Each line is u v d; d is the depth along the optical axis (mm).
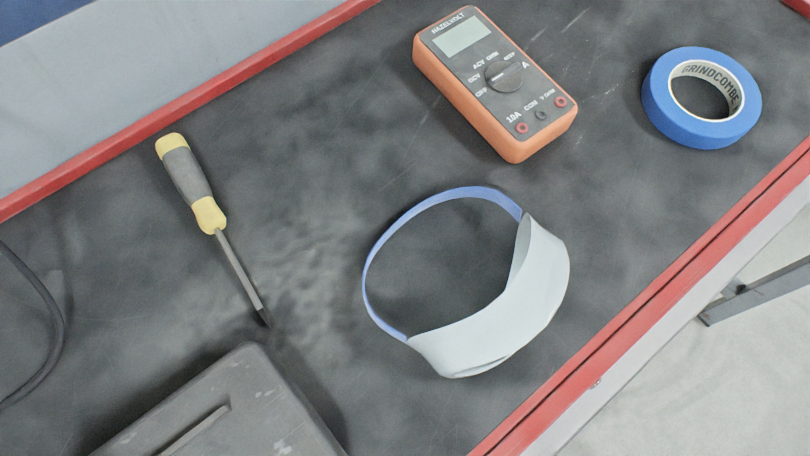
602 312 512
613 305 515
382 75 612
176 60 583
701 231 549
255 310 501
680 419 1350
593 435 1328
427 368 486
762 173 579
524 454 496
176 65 588
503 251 533
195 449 404
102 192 543
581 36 645
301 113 588
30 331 486
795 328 1453
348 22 641
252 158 564
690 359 1410
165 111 564
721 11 669
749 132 599
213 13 569
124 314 495
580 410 513
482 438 464
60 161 582
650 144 588
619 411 1352
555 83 570
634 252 537
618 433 1332
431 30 589
